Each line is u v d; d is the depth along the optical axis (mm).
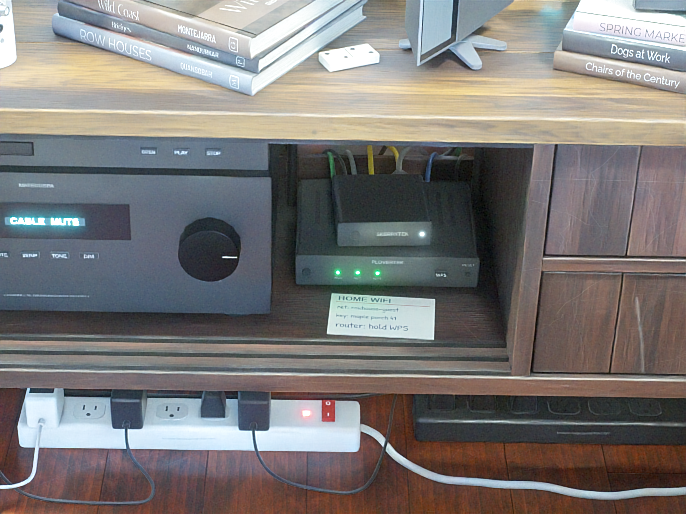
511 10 1563
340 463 1745
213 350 1555
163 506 1681
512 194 1542
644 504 1701
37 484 1705
